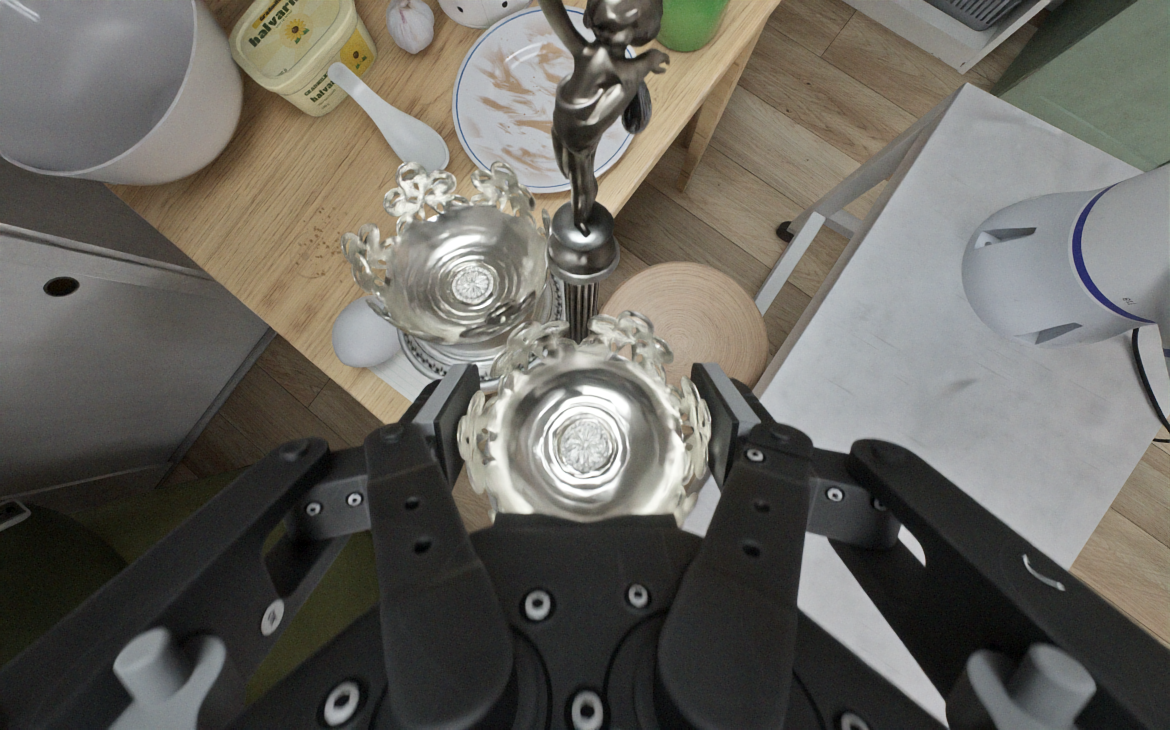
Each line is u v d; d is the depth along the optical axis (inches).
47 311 30.08
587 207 3.84
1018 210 19.92
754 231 45.01
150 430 44.39
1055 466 20.42
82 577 20.10
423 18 16.39
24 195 28.46
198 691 2.00
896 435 21.16
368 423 47.60
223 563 2.43
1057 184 21.21
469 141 16.51
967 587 2.30
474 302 6.46
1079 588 2.12
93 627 2.01
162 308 36.99
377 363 15.62
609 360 5.64
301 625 28.81
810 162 44.92
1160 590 39.50
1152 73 32.83
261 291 17.69
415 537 2.25
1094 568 40.11
